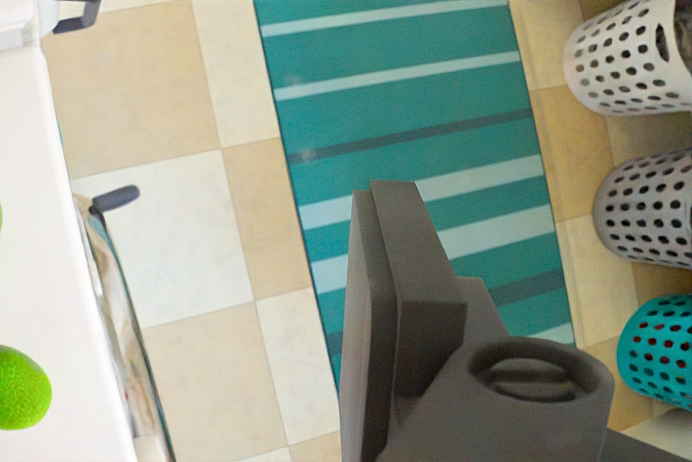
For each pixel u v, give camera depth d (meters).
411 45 1.720
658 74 1.545
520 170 1.808
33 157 0.552
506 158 1.796
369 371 0.066
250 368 1.606
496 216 1.787
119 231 1.522
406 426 0.050
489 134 1.782
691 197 1.530
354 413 0.078
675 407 1.976
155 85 1.545
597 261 1.887
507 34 1.800
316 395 1.652
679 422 1.869
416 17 1.725
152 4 1.542
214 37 1.584
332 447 1.663
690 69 1.602
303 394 1.643
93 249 0.820
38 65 0.554
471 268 1.765
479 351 0.061
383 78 1.698
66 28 1.037
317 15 1.650
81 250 0.570
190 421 1.565
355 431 0.076
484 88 1.779
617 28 1.640
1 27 0.558
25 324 0.550
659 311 1.835
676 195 1.578
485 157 1.778
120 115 1.522
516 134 1.806
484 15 1.781
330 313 1.657
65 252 0.560
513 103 1.804
